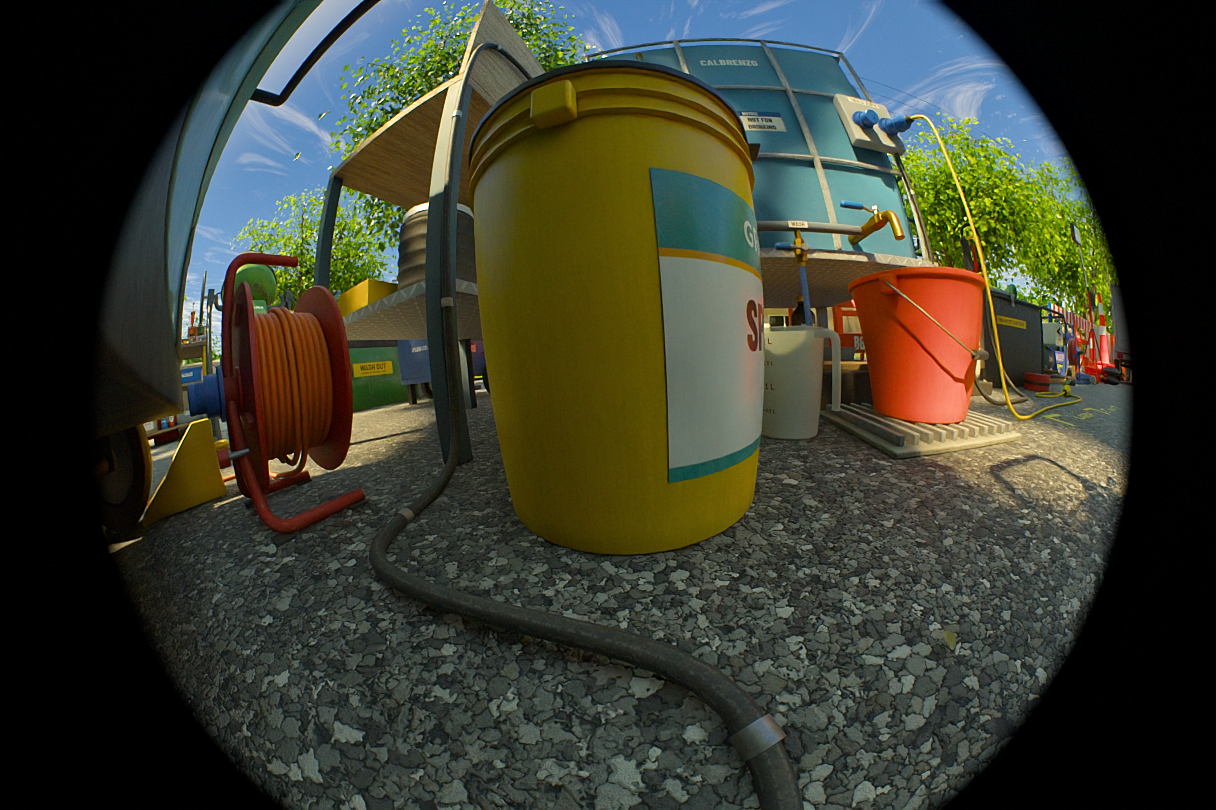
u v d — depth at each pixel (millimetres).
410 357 1593
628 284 187
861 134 456
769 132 594
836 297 1066
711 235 191
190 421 969
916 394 361
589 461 214
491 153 191
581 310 194
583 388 204
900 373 384
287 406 237
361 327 580
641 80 154
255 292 947
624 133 164
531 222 191
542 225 188
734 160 201
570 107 146
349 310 611
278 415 226
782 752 53
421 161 608
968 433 281
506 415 250
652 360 197
